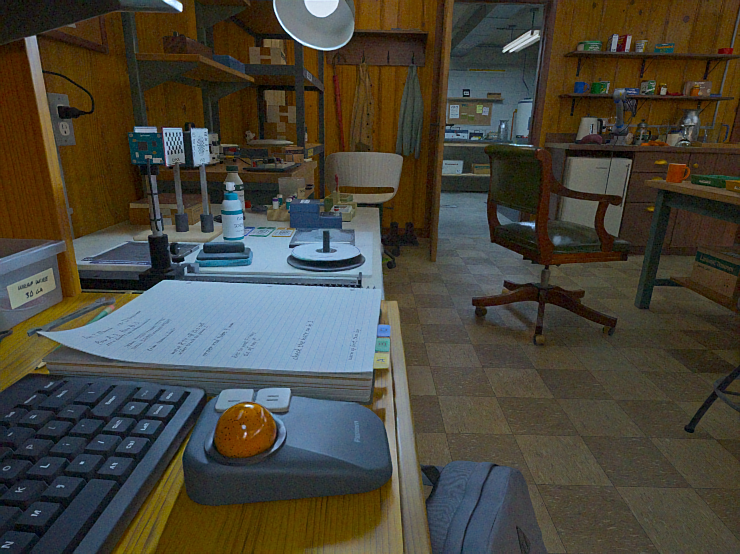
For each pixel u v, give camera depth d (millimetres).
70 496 252
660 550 1131
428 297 2810
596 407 1718
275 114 2581
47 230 563
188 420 329
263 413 279
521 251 2318
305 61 3928
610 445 1510
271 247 873
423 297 2808
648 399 1778
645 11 3795
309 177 1854
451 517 682
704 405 1545
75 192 1174
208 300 515
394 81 3971
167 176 1415
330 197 1280
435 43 3865
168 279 633
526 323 2461
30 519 235
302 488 272
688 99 3889
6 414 311
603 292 2975
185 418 327
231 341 418
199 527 257
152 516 264
